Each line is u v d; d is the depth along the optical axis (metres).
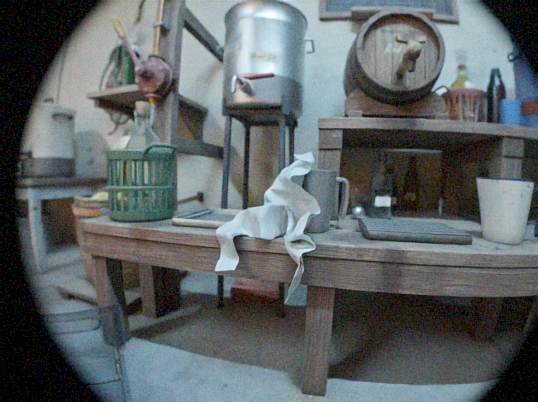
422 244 0.494
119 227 0.569
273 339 0.762
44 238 1.279
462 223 0.764
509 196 0.476
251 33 0.790
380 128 0.707
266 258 0.512
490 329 0.705
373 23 0.700
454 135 0.719
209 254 0.535
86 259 0.858
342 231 0.600
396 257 0.462
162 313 0.860
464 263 0.439
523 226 0.477
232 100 0.839
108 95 0.955
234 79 0.671
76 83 1.480
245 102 0.819
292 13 0.818
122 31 0.710
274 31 0.793
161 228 0.561
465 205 1.133
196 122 1.298
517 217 0.473
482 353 0.653
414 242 0.510
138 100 1.051
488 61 1.045
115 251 0.585
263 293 0.986
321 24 1.172
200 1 1.271
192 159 1.363
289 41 0.823
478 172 1.108
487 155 0.736
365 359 0.673
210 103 1.316
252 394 0.541
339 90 1.189
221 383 0.569
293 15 0.822
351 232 0.592
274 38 0.796
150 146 0.576
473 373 0.573
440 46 0.662
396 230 0.526
